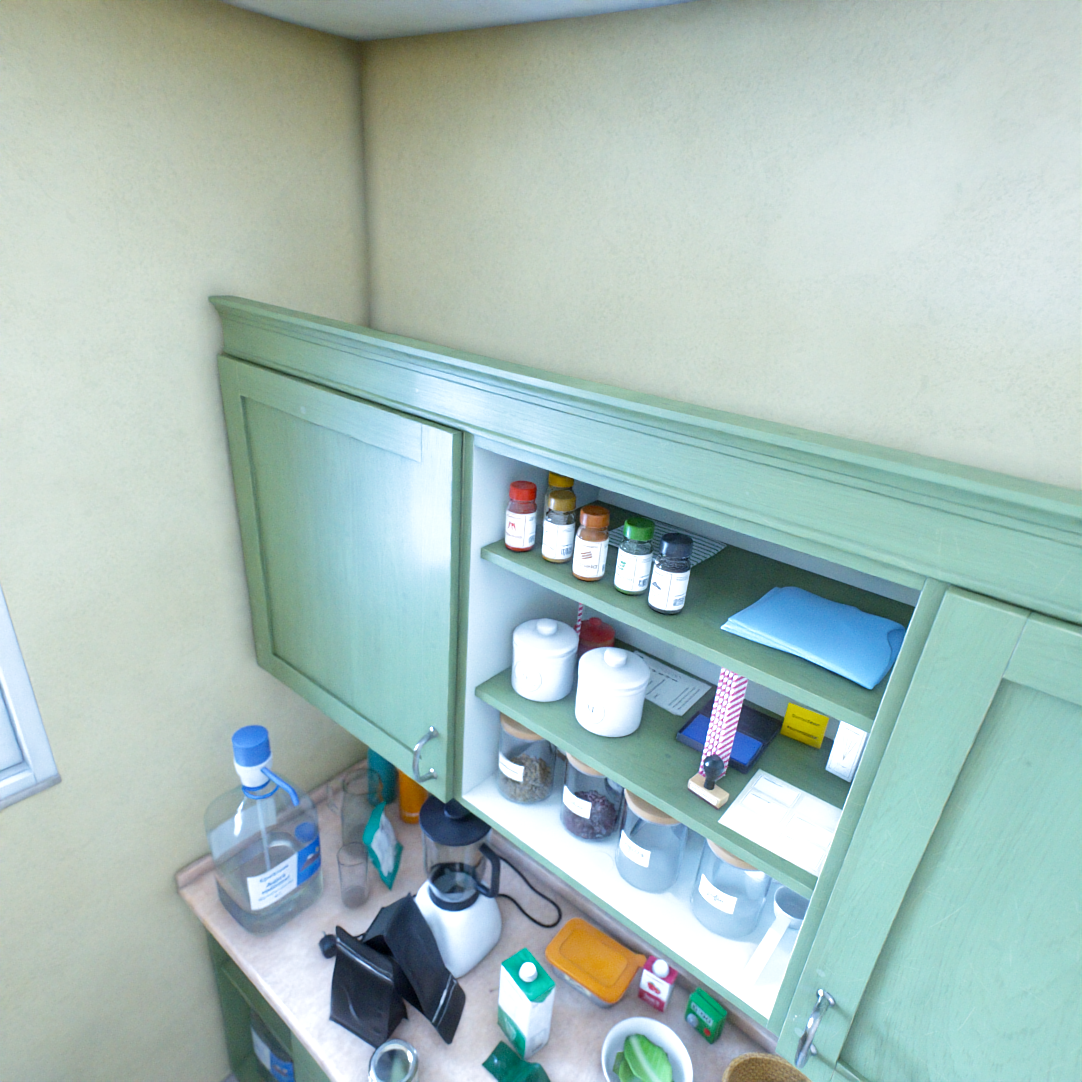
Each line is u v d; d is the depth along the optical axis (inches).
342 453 45.54
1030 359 32.57
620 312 45.04
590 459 33.41
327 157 53.03
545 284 48.02
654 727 43.89
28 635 48.87
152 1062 71.81
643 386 45.56
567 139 43.80
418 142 51.30
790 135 35.97
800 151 35.91
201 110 45.85
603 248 44.47
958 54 31.26
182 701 59.74
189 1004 72.67
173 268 47.76
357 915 64.28
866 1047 33.35
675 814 38.26
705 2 36.69
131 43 42.38
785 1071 52.97
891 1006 31.75
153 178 45.11
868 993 32.30
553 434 34.39
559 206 45.56
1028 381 32.86
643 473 31.76
